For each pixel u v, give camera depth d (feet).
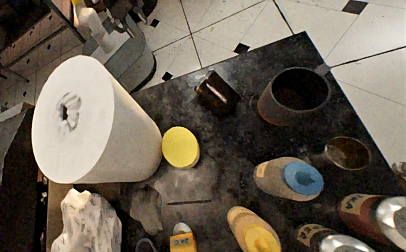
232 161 1.488
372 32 2.528
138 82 4.192
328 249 0.904
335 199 1.144
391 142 2.205
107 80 0.929
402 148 2.151
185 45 4.053
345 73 2.570
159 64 4.299
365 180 1.099
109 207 1.821
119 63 3.802
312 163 1.238
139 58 3.600
